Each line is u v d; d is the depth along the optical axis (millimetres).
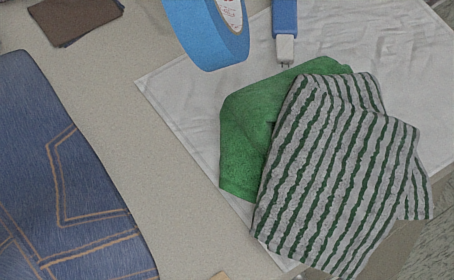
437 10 2071
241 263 759
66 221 702
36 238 690
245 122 763
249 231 762
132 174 797
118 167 800
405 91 852
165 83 845
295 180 741
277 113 758
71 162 764
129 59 858
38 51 858
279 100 767
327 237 749
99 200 728
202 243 767
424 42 881
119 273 696
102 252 695
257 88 786
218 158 808
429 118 838
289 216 747
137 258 706
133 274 701
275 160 740
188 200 787
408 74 861
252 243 769
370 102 798
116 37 870
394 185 769
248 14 891
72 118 823
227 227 775
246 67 858
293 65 861
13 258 679
